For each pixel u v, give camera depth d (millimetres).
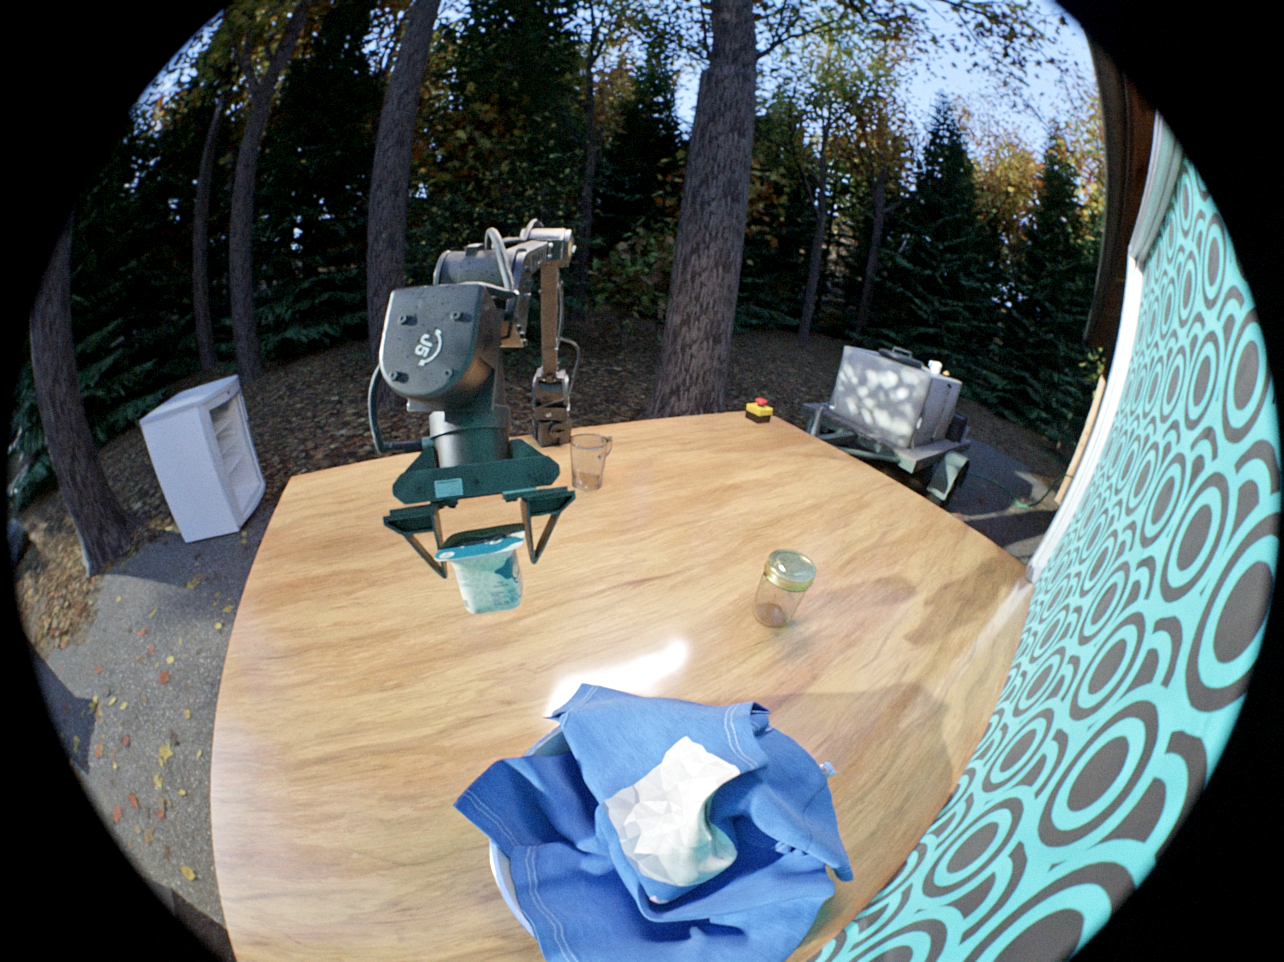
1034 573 608
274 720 256
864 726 368
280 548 501
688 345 2791
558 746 309
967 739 321
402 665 387
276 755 222
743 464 1002
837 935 146
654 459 970
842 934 143
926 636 497
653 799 233
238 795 154
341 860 161
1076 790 74
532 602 521
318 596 440
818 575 629
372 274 2699
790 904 164
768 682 435
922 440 2380
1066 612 301
